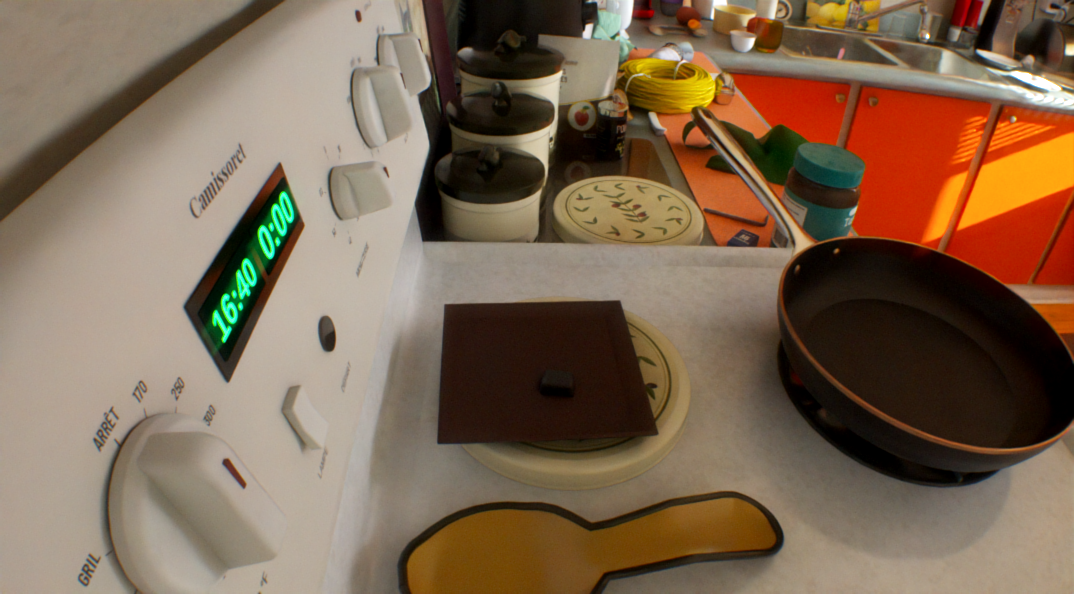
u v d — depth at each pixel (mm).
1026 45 2006
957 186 1877
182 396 181
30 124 184
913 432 397
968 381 509
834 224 720
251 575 200
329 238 323
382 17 479
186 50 291
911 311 590
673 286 645
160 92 220
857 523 417
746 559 397
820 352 538
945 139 1778
